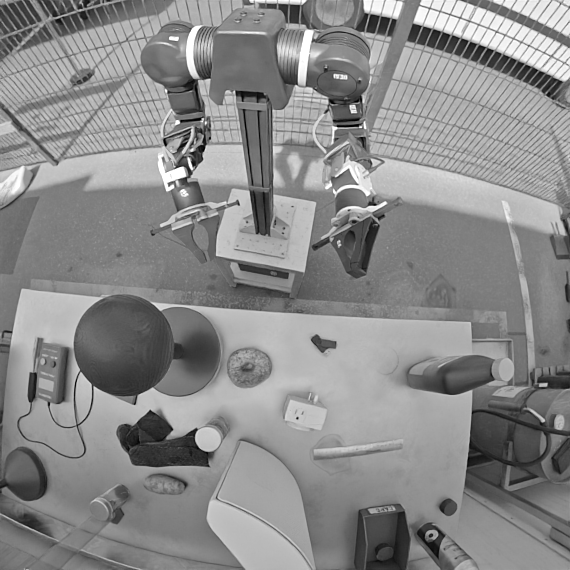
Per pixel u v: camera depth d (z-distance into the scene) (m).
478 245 1.565
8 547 0.323
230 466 0.371
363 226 0.373
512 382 1.196
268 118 0.492
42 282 1.448
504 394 0.943
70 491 0.466
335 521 0.476
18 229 1.557
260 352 0.549
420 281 1.488
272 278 1.321
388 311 1.438
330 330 0.592
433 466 0.507
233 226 1.036
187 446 0.492
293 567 0.232
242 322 0.593
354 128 0.507
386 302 1.452
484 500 0.738
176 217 0.455
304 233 1.032
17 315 0.581
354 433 0.533
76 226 1.557
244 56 0.321
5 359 0.577
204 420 0.536
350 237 0.404
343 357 0.577
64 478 0.474
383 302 1.452
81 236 1.537
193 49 0.322
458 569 0.302
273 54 0.314
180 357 0.527
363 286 1.474
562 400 0.677
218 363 0.533
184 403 0.544
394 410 0.546
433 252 1.539
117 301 0.292
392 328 0.594
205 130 0.536
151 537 0.450
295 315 0.599
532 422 0.696
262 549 0.239
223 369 0.566
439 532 0.415
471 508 0.715
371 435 0.531
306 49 0.310
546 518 0.473
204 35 0.312
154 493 0.484
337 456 0.518
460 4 1.568
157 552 0.439
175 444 0.487
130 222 1.561
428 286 1.481
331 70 0.325
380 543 0.453
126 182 1.646
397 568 0.400
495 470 0.992
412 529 0.463
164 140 0.465
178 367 0.525
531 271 1.529
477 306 1.453
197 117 0.525
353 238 0.407
